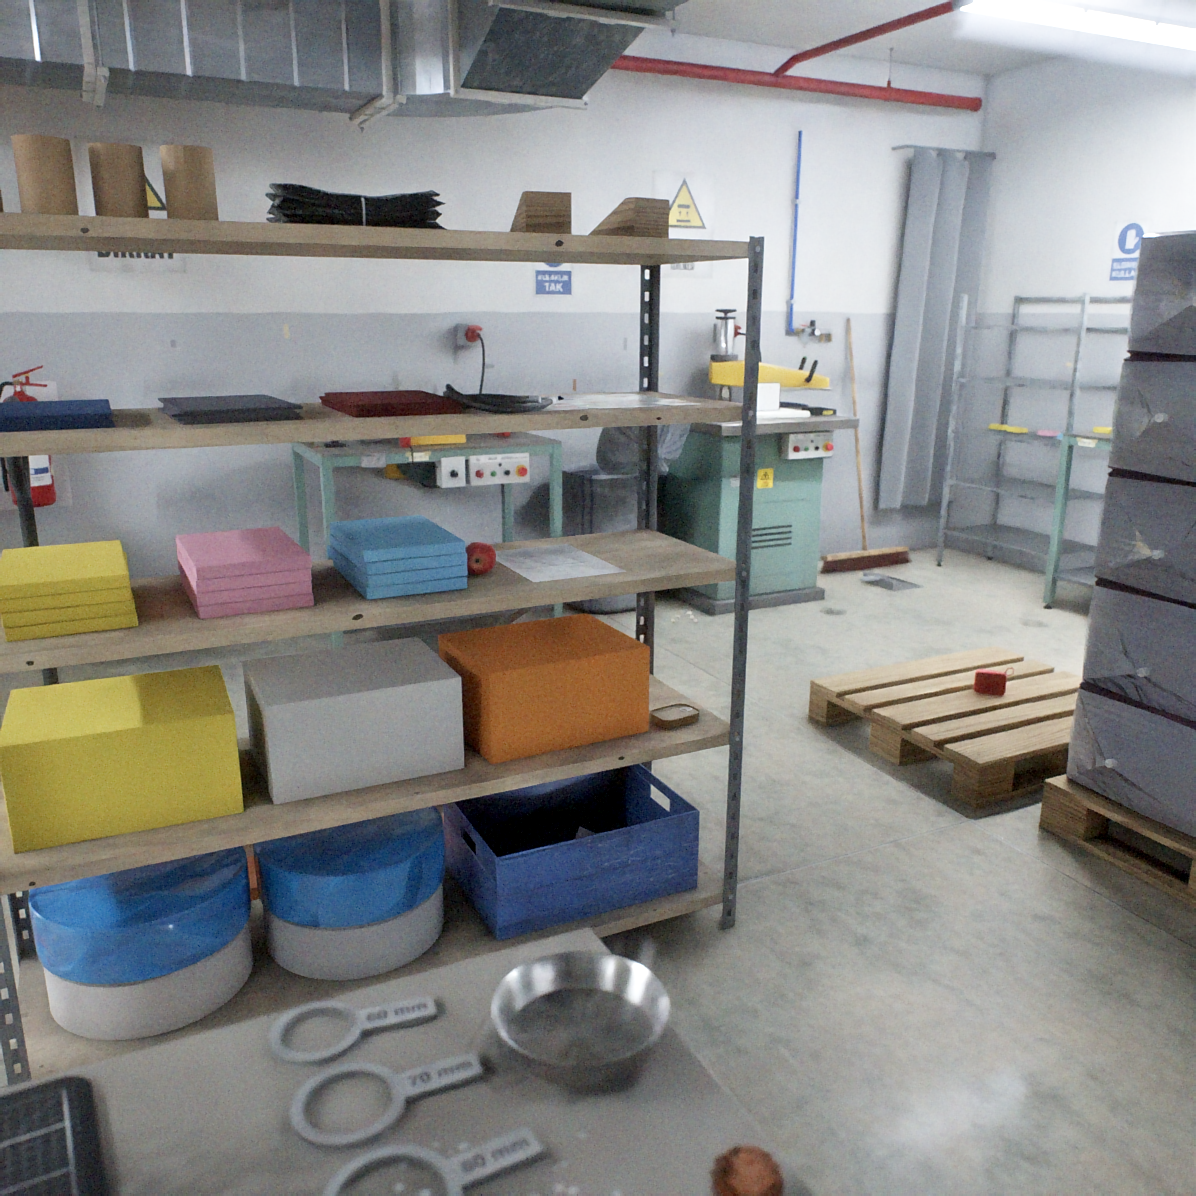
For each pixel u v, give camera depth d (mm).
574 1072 818
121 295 4188
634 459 4619
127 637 1736
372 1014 922
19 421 1641
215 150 4212
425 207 1853
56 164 1666
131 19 3227
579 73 3530
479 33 3282
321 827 1950
